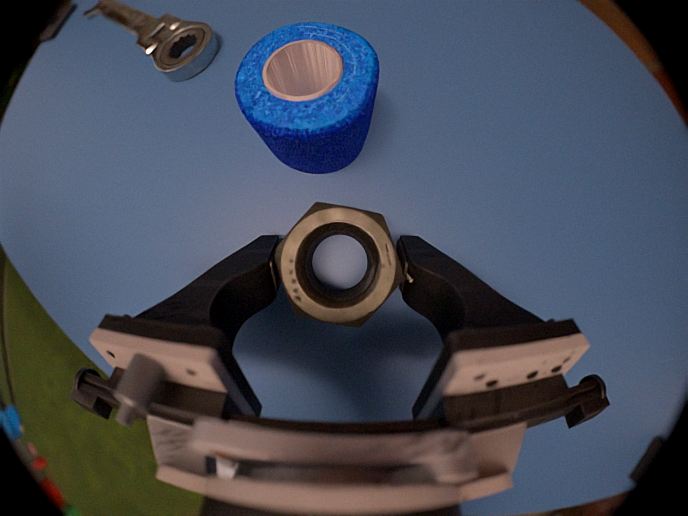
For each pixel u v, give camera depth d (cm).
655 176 12.2
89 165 13.5
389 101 12.9
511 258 13.0
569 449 13.1
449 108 12.8
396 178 13.0
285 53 8.4
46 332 95.6
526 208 12.9
